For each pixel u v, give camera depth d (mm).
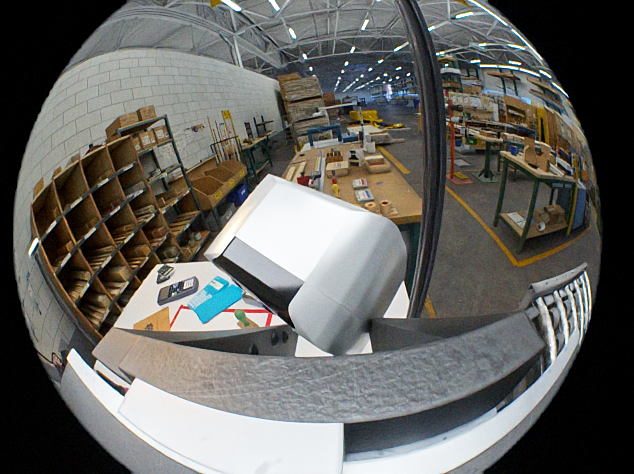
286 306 83
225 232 113
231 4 1537
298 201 106
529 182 2504
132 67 1527
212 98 3831
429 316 1329
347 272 85
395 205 946
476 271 1504
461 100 3815
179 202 2833
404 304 501
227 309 610
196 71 3121
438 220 214
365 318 93
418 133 6888
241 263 99
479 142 3960
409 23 104
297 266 89
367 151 1798
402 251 103
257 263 96
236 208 3803
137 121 1616
